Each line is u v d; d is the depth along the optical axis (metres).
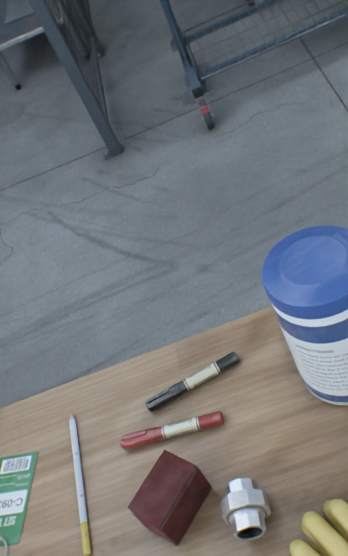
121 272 2.409
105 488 0.826
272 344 0.879
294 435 0.784
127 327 2.218
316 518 0.676
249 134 2.683
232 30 3.277
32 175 3.054
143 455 0.837
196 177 2.621
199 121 2.869
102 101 3.023
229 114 2.824
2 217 2.913
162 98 3.099
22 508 0.849
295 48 2.973
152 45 3.471
